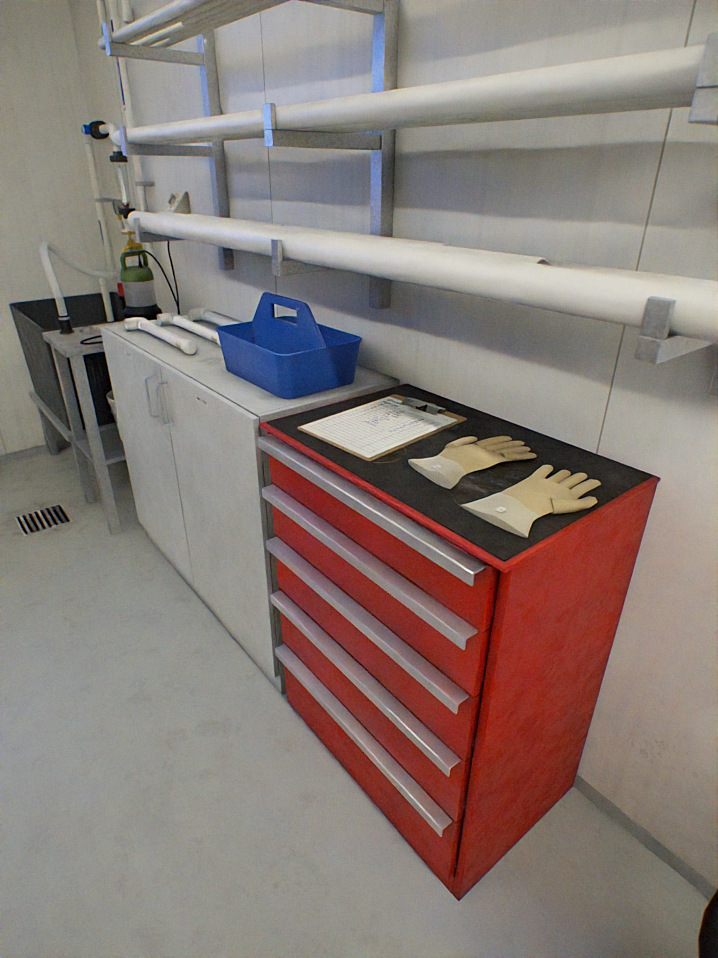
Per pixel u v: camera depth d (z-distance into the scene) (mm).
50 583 2218
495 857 1296
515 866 1315
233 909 1238
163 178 2357
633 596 1191
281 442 1244
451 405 1388
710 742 1149
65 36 2640
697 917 1225
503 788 1162
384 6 1207
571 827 1393
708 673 1110
